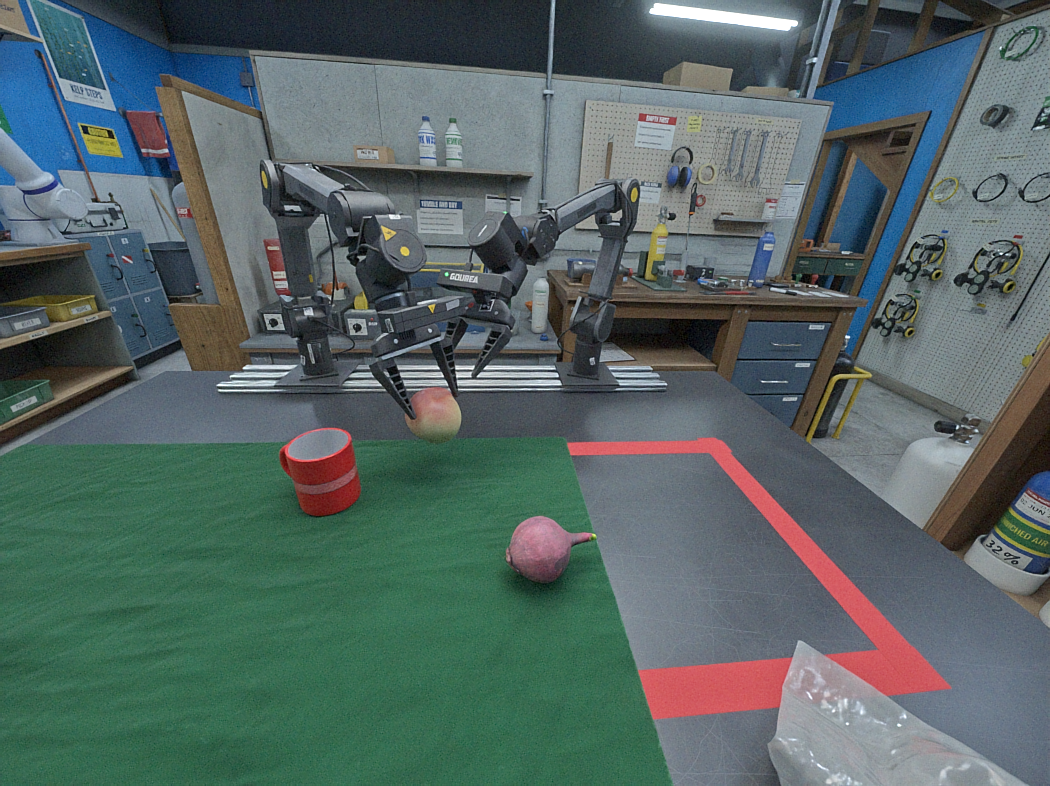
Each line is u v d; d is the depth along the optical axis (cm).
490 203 209.3
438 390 55.5
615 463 65.8
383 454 65.0
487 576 44.6
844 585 45.5
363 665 35.4
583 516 54.0
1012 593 92.8
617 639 38.6
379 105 185.4
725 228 226.1
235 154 165.0
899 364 299.9
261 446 65.4
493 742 30.7
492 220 58.1
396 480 59.1
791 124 205.5
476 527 51.3
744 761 30.2
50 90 255.2
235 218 165.2
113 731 29.9
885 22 416.5
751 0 375.2
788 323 193.4
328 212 50.2
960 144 257.7
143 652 35.3
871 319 320.3
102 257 249.6
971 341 253.4
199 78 365.0
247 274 173.6
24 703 31.1
